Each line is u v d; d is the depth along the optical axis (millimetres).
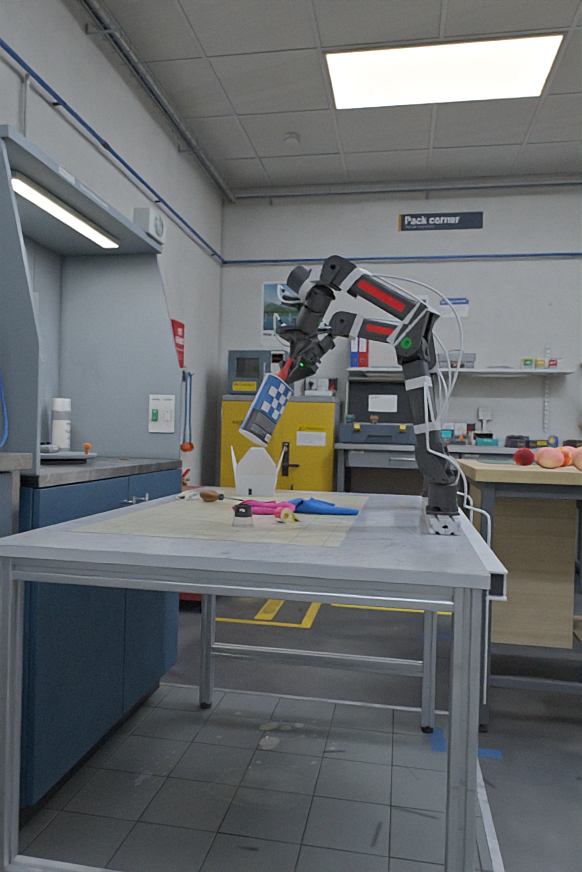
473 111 3744
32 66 2465
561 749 1953
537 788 1731
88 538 1114
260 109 3785
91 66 2918
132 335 2371
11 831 1072
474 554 1057
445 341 4721
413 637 3006
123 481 1854
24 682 1433
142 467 1987
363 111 3777
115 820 1541
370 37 3074
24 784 1433
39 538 1101
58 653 1523
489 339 4665
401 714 2170
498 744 1974
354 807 1620
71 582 1026
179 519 1376
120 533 1171
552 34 2995
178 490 2314
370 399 4659
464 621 922
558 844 1493
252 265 4984
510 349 4639
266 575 967
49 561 1033
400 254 4780
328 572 939
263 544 1099
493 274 4660
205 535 1173
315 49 3177
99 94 3000
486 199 4669
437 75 3362
